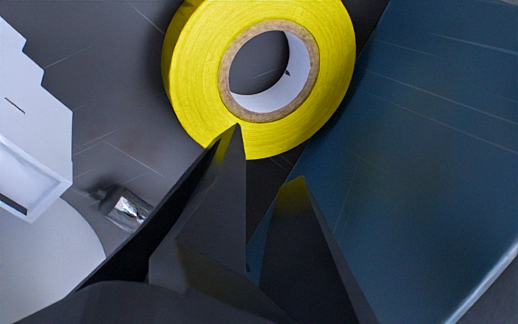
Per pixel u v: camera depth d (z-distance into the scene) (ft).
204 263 0.180
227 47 0.474
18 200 0.296
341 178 0.612
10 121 0.276
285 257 0.382
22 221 0.440
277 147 0.595
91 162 0.546
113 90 0.503
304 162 0.694
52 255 0.442
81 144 0.525
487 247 0.397
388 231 0.516
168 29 0.484
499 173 0.405
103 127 0.526
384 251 0.514
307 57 0.538
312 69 0.545
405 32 0.562
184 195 0.329
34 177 0.292
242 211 0.268
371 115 0.588
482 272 0.394
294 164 0.720
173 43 0.453
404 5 0.573
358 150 0.595
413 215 0.489
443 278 0.432
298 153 0.709
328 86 0.571
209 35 0.454
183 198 0.328
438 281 0.437
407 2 0.569
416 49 0.540
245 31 0.472
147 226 0.298
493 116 0.424
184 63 0.461
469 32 0.470
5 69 0.323
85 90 0.487
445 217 0.450
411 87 0.535
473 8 0.470
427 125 0.501
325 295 0.331
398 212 0.510
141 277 0.284
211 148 0.362
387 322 0.480
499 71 0.426
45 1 0.407
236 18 0.456
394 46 0.576
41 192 0.302
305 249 0.370
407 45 0.555
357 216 0.568
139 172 0.591
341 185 0.609
